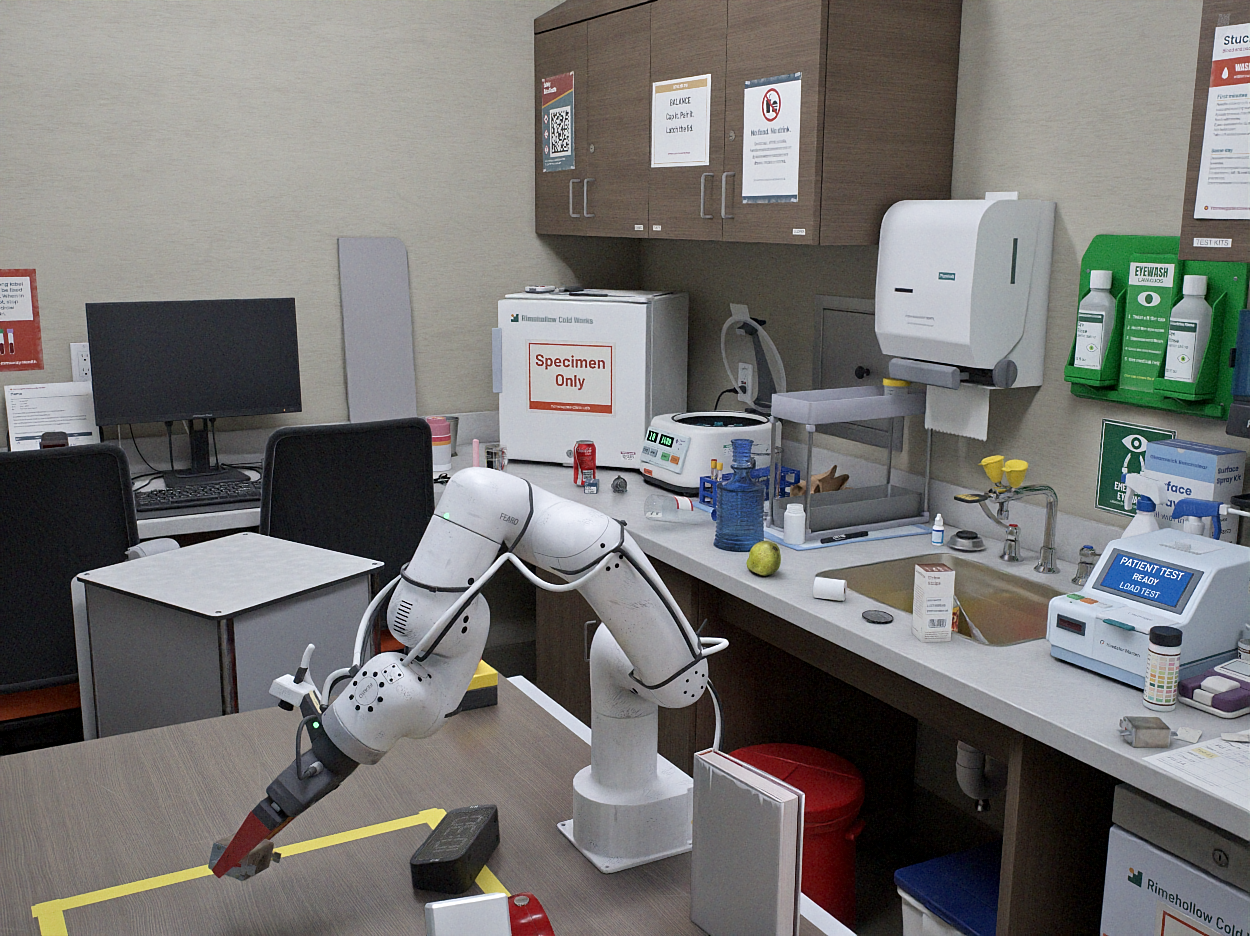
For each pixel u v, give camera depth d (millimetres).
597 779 1477
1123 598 2048
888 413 2875
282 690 1297
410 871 1439
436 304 3875
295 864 1453
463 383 3966
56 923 1329
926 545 2803
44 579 2746
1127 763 1717
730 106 2967
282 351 3449
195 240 3498
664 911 1360
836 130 2716
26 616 2743
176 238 3473
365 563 2590
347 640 2541
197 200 3481
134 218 3411
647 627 1305
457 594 1278
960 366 2733
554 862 1461
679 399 3827
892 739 3146
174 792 1631
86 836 1515
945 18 2805
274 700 2398
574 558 1262
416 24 3687
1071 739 1801
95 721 2665
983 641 2583
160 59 3371
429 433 3137
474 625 1311
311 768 1253
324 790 1271
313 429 2967
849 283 3260
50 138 3277
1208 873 1694
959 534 2762
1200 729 1807
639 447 3533
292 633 2416
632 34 3336
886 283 2787
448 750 1764
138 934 1311
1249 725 1822
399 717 1265
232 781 1663
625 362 3499
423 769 1703
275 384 3450
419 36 3698
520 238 3970
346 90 3624
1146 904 1777
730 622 2768
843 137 2729
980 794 2535
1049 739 1838
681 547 2773
